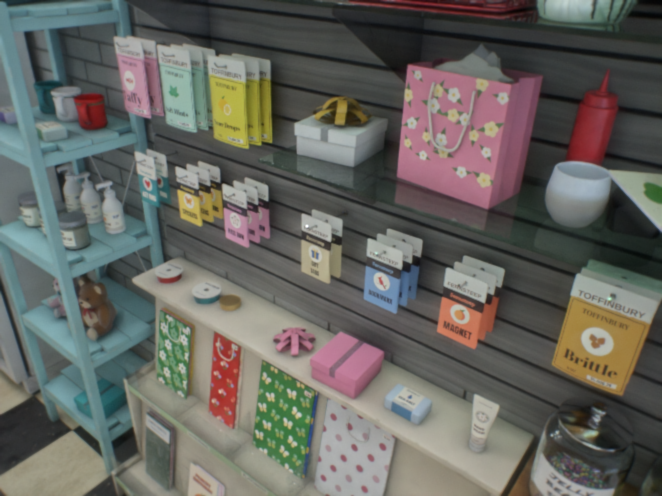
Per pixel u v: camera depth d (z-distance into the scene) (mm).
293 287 1521
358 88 1146
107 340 1871
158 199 1584
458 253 1144
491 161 827
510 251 1069
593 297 886
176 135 1594
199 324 1680
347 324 1440
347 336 1395
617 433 941
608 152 893
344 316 1436
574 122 908
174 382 1791
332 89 1188
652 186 789
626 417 1047
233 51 1329
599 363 908
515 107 826
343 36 1121
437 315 1241
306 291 1495
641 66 821
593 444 926
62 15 1383
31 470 2045
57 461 2083
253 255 1580
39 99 1695
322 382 1329
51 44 1774
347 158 1001
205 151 1551
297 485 1504
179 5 1260
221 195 1519
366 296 1202
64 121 1684
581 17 603
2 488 1976
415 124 903
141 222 1876
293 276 1504
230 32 1311
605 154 907
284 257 1500
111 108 1785
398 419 1237
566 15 605
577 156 842
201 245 1726
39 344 2298
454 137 859
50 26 1369
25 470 2045
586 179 761
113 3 1494
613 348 886
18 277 2133
